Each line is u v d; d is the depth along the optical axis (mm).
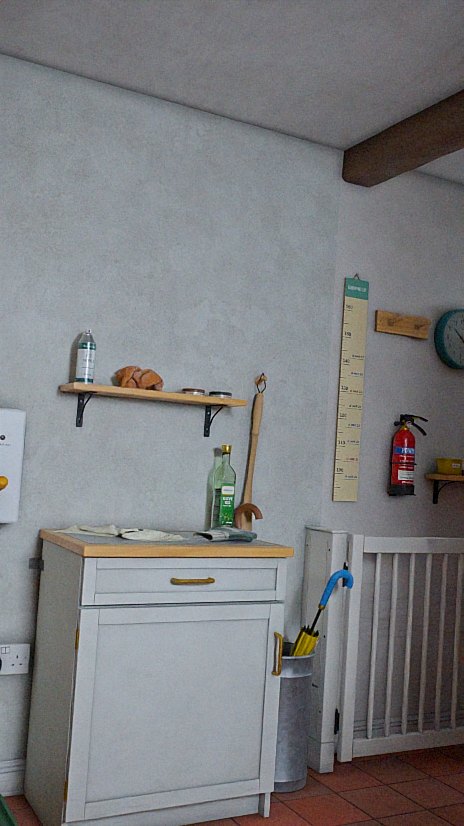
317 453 2968
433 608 3206
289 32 2237
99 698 2143
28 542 2475
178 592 2246
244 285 2841
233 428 2810
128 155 2651
